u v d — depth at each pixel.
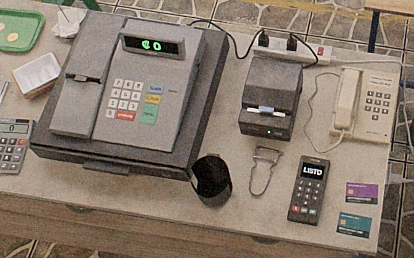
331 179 1.766
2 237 2.501
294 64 1.813
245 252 2.416
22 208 2.166
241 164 1.778
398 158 2.738
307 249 2.134
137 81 1.736
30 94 1.823
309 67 1.947
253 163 1.781
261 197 1.732
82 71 1.721
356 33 3.058
